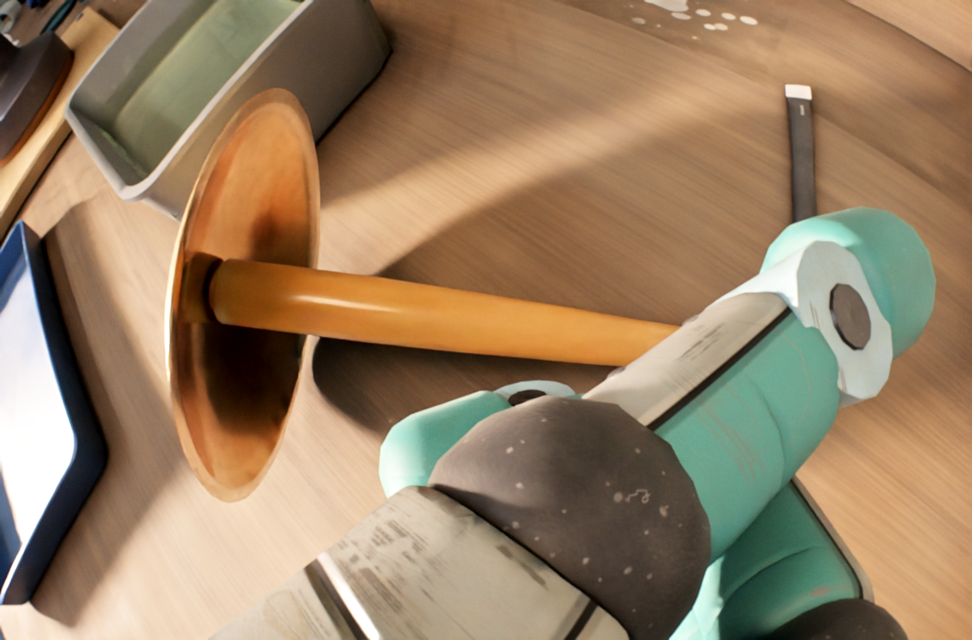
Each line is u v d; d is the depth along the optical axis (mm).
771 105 238
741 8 263
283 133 200
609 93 265
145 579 248
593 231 242
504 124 277
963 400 169
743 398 52
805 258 62
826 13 247
